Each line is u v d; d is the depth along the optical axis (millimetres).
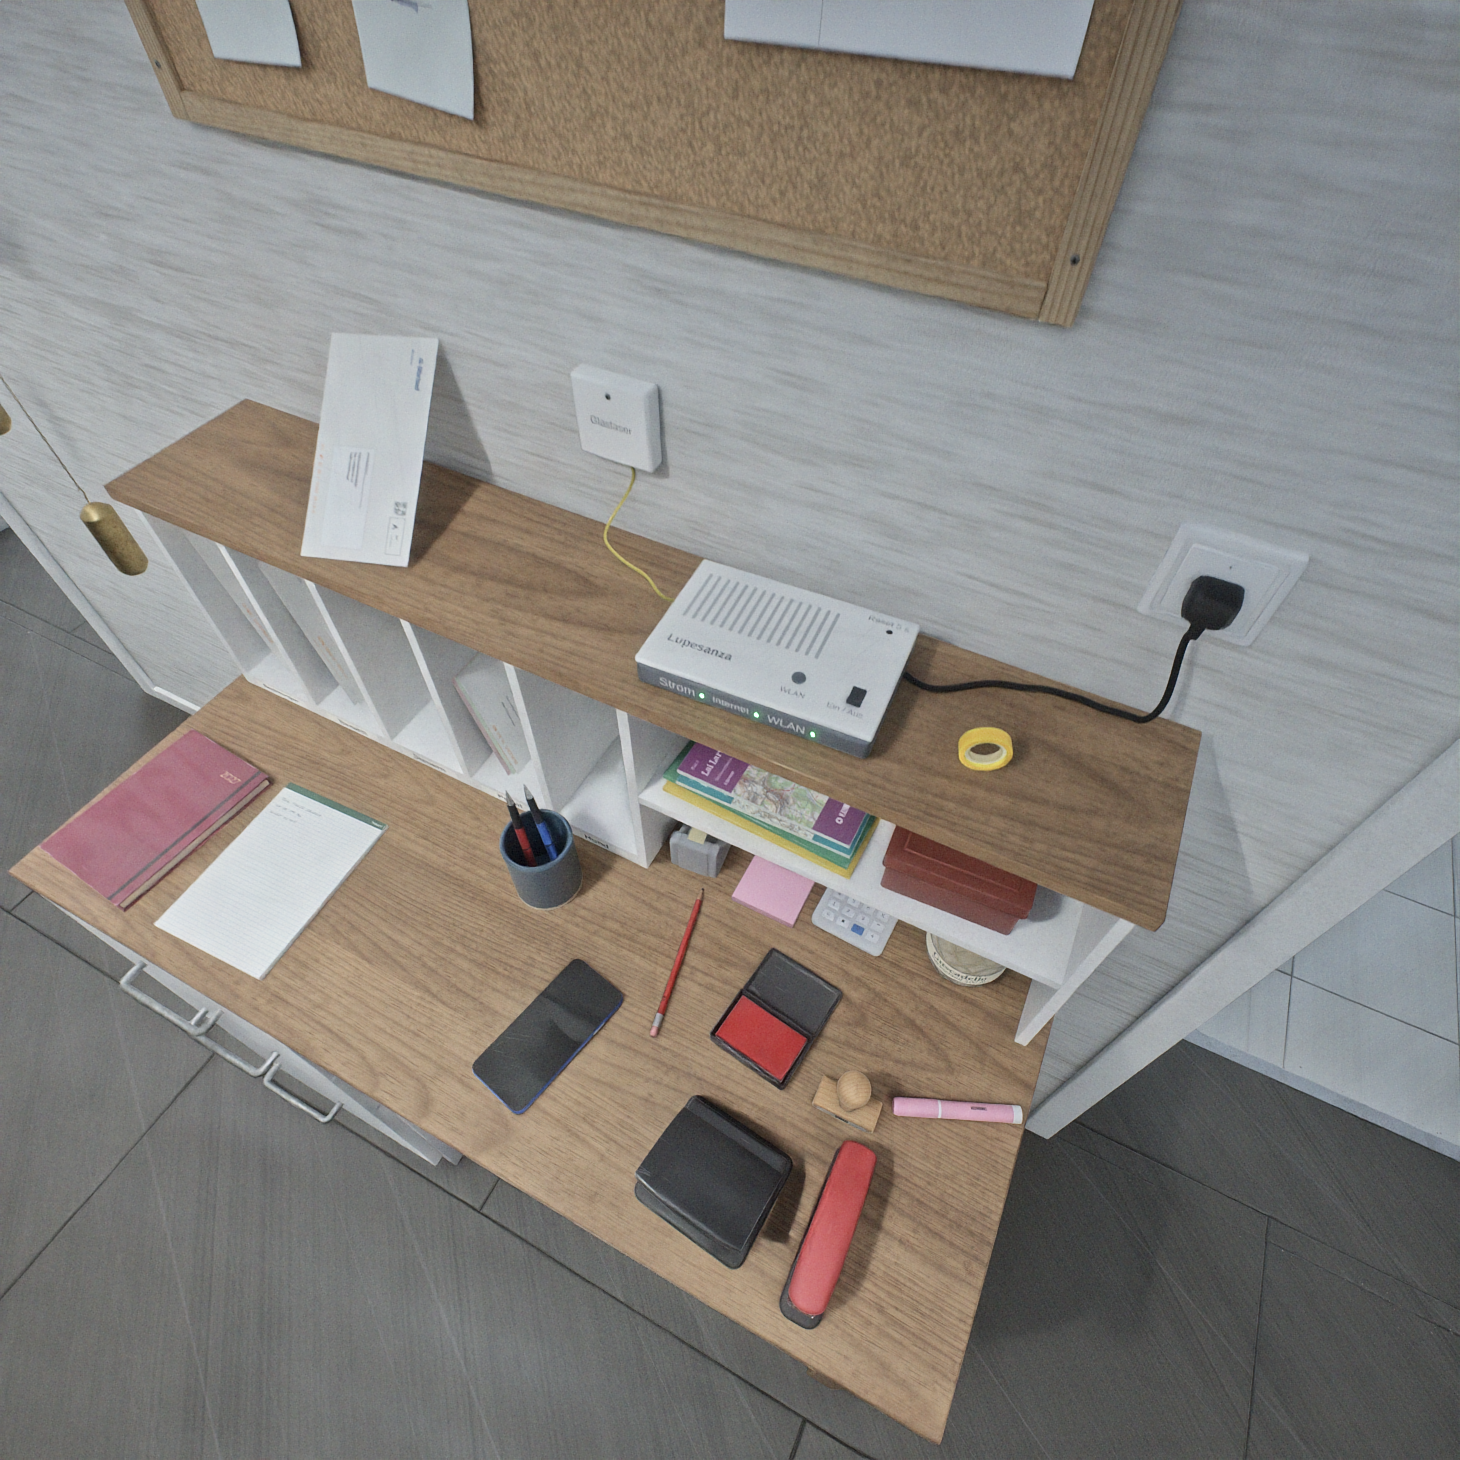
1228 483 573
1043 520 656
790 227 570
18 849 1826
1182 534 605
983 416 619
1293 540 581
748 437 729
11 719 2046
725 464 761
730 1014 859
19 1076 1537
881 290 588
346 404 825
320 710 1096
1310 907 802
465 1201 1425
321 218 773
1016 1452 1236
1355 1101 1547
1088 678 746
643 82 551
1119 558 650
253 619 1067
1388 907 1795
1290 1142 1504
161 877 957
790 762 681
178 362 1041
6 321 1160
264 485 895
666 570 823
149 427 1187
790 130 532
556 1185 773
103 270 978
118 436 1248
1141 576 652
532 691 833
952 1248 747
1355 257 459
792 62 505
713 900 954
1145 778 677
